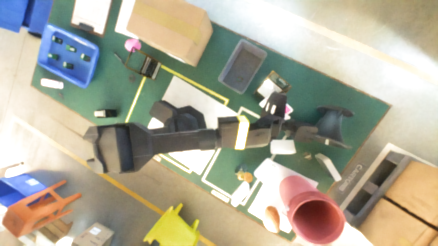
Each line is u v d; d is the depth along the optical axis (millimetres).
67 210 1853
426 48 1129
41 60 795
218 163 708
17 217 1393
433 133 1172
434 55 1125
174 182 1595
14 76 1823
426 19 1113
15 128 1901
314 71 603
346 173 1305
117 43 736
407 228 936
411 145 1205
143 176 1652
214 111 678
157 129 457
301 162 645
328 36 1228
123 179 1700
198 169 718
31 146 1885
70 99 815
